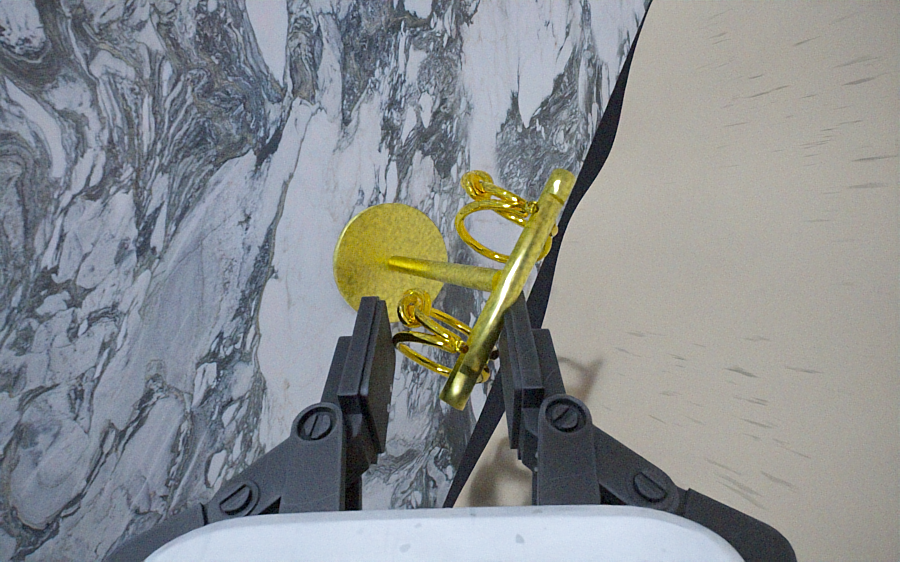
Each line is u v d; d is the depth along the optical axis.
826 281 0.155
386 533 0.069
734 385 0.171
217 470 0.189
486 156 0.242
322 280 0.204
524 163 0.255
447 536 0.068
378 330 0.125
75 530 0.166
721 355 0.179
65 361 0.160
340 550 0.067
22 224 0.151
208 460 0.186
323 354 0.207
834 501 0.134
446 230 0.234
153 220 0.170
